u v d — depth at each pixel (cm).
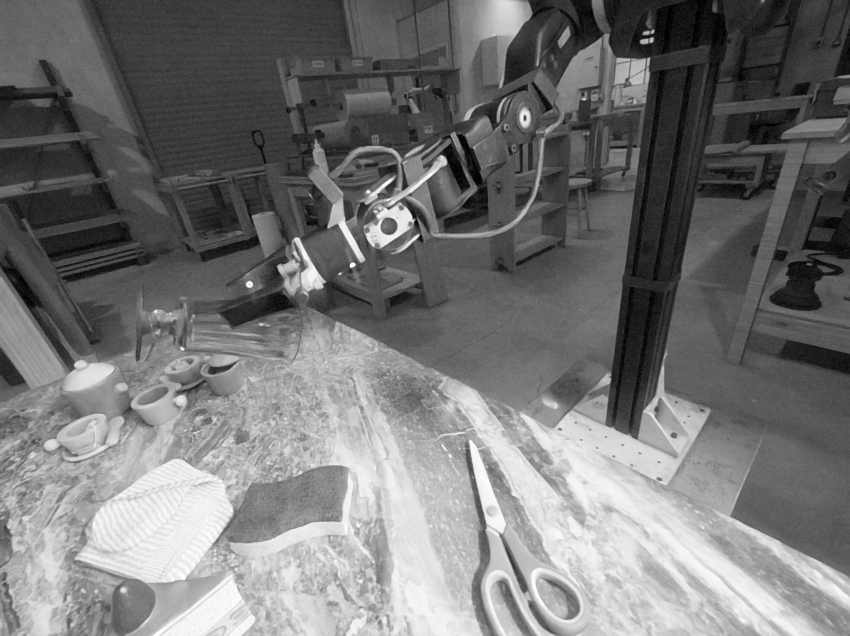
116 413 58.1
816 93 140.9
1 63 375.2
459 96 590.0
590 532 33.9
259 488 39.6
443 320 225.8
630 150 518.3
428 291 239.9
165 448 50.9
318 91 571.6
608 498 36.6
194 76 472.3
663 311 59.3
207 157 502.7
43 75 394.9
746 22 38.2
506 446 43.9
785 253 236.6
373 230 40.8
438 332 213.7
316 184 37.9
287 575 33.9
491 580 30.7
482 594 29.6
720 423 72.1
